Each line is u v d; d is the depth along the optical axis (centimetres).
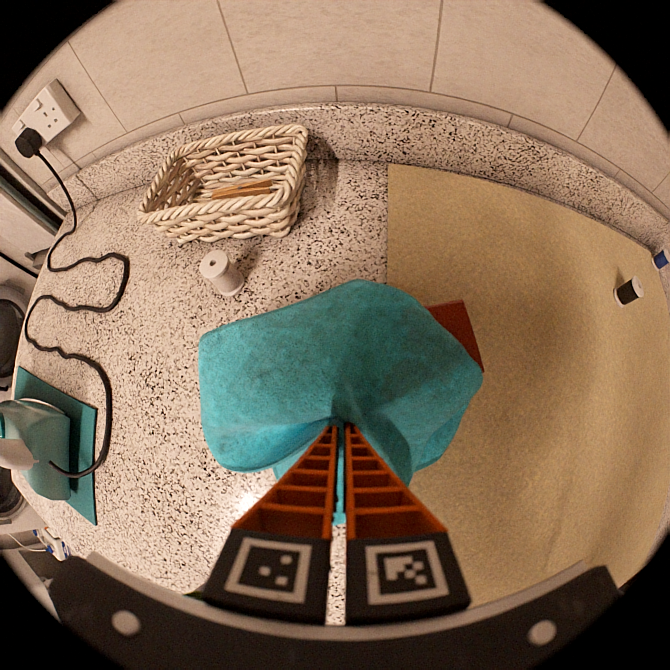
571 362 19.8
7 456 10.9
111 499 19.9
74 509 19.3
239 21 11.9
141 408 22.7
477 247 24.0
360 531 6.3
